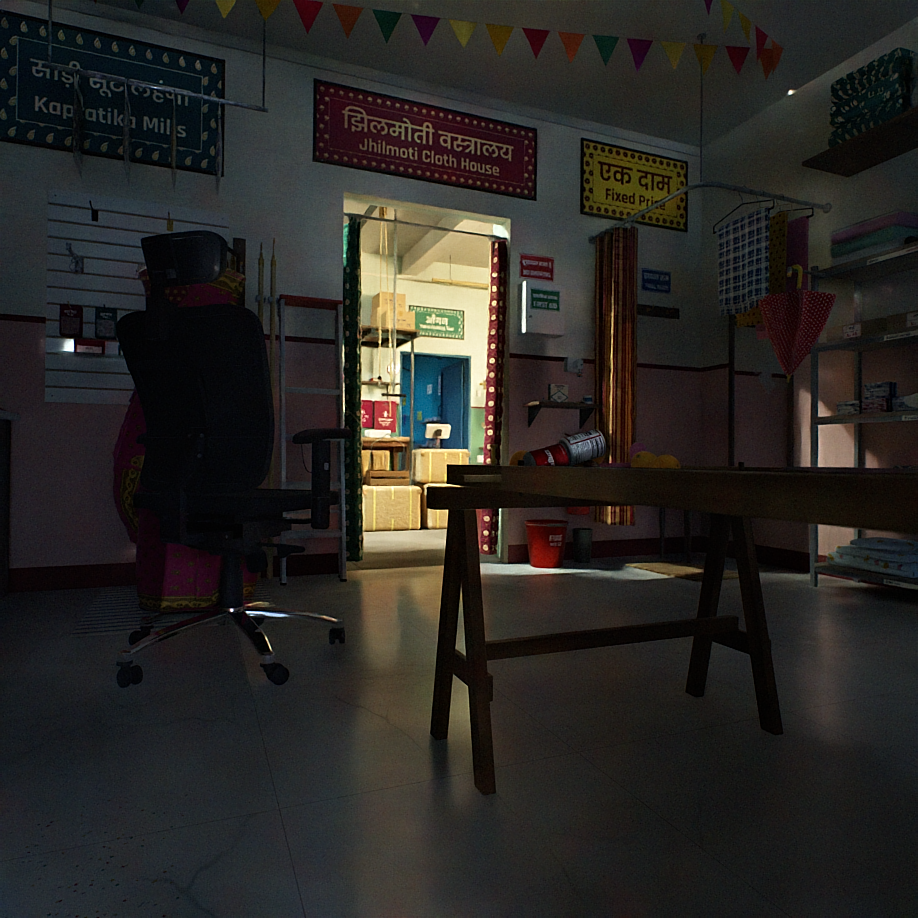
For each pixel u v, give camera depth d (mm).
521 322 3833
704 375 4379
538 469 1065
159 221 3134
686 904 903
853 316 3391
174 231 3159
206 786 1215
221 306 1759
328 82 3450
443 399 9612
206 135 3226
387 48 3381
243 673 1852
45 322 2969
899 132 2953
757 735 1462
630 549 4180
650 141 4246
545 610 2657
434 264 8513
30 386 2945
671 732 1474
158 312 1722
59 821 1095
